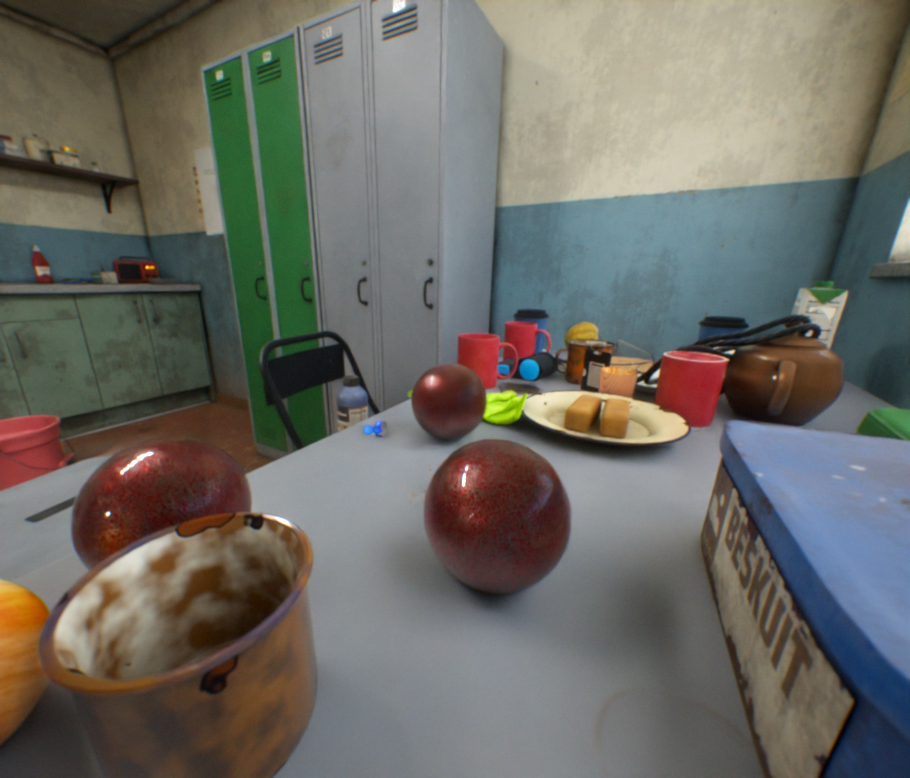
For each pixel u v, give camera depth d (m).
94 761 0.166
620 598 0.255
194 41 2.217
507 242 1.642
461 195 1.349
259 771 0.152
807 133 1.134
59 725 0.179
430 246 1.324
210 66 1.603
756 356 0.561
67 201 2.545
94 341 2.335
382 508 0.352
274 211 1.637
